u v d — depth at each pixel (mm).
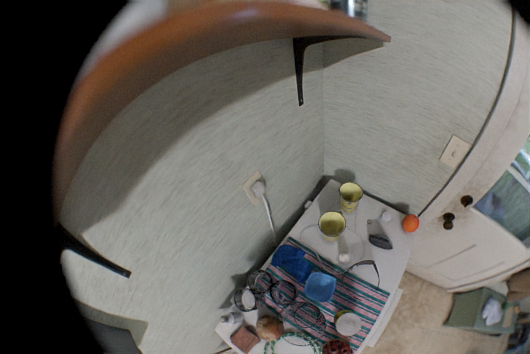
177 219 247
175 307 258
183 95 165
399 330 883
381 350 788
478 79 181
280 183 564
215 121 251
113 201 97
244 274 585
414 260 1034
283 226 736
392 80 357
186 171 238
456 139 345
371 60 343
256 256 621
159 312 195
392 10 182
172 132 179
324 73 457
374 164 642
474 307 579
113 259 89
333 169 823
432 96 316
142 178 151
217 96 226
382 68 345
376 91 414
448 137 365
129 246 134
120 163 101
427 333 794
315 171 785
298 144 553
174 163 207
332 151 732
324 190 761
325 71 449
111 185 90
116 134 78
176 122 178
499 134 214
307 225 654
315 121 577
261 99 323
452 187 448
